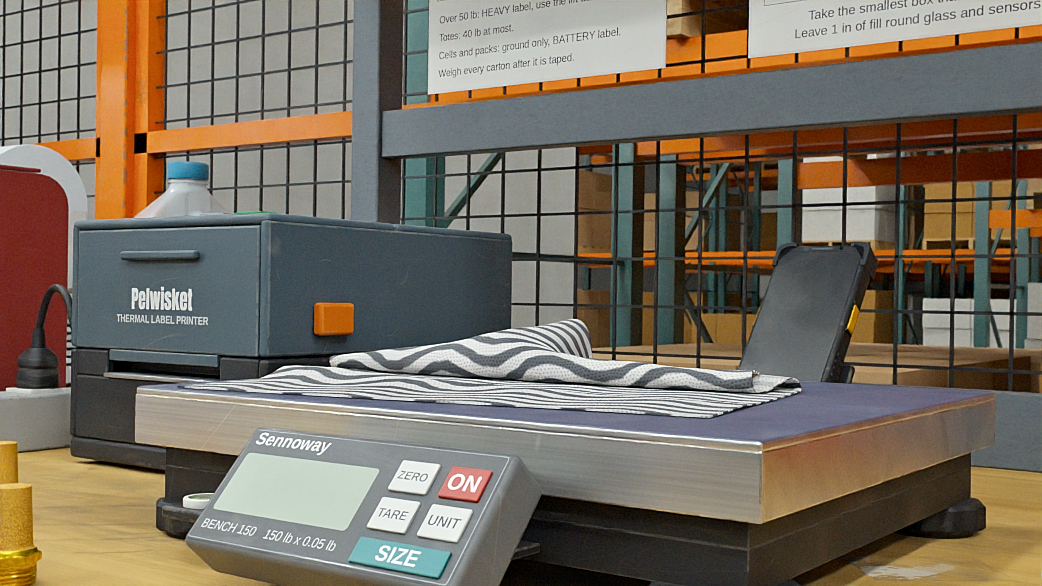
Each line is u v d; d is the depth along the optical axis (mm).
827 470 480
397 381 641
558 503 493
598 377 658
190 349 815
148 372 881
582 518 486
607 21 1121
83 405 884
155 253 828
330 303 809
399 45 1309
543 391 604
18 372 974
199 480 623
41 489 773
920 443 576
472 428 505
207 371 830
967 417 640
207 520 503
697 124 1067
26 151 1504
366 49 1293
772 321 940
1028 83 907
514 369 686
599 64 1126
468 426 506
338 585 460
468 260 942
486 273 962
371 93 1289
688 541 459
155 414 626
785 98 1019
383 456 483
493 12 1199
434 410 522
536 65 1168
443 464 465
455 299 930
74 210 1559
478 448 503
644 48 1098
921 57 953
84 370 884
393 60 1301
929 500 621
